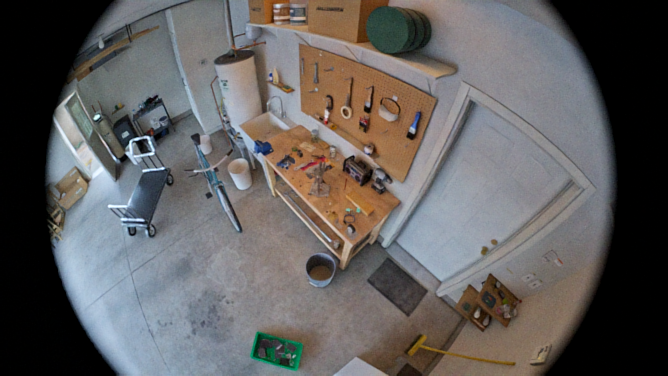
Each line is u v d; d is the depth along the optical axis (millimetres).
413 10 832
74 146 3668
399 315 2020
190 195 2882
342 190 1952
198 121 4125
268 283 2204
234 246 2451
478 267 1526
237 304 2007
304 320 1971
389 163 1744
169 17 2086
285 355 1706
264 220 2717
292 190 2741
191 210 2719
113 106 2688
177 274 2110
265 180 3140
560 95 545
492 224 1375
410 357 1701
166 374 1271
